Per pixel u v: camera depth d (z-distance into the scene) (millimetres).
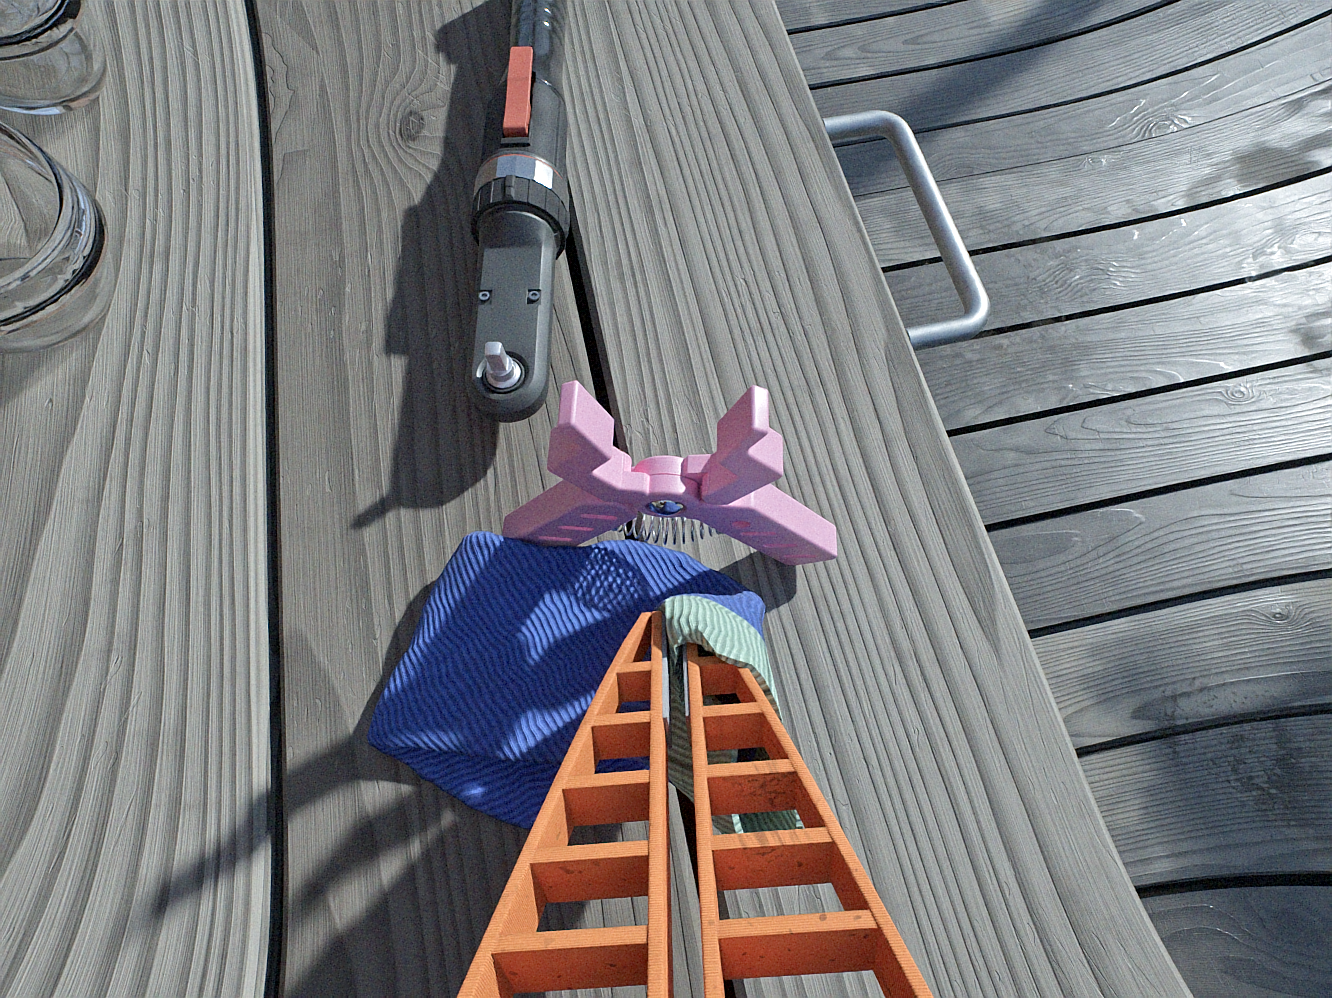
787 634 236
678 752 173
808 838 117
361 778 221
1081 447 840
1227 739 721
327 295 287
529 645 227
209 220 301
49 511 254
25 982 206
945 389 870
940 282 927
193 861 213
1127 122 1022
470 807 216
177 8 342
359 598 241
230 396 270
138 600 242
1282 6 1071
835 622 237
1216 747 719
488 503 254
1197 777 709
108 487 257
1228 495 817
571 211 304
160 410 268
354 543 248
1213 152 997
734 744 145
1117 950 203
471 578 224
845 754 222
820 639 235
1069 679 744
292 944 205
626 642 160
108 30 335
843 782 219
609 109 323
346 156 314
